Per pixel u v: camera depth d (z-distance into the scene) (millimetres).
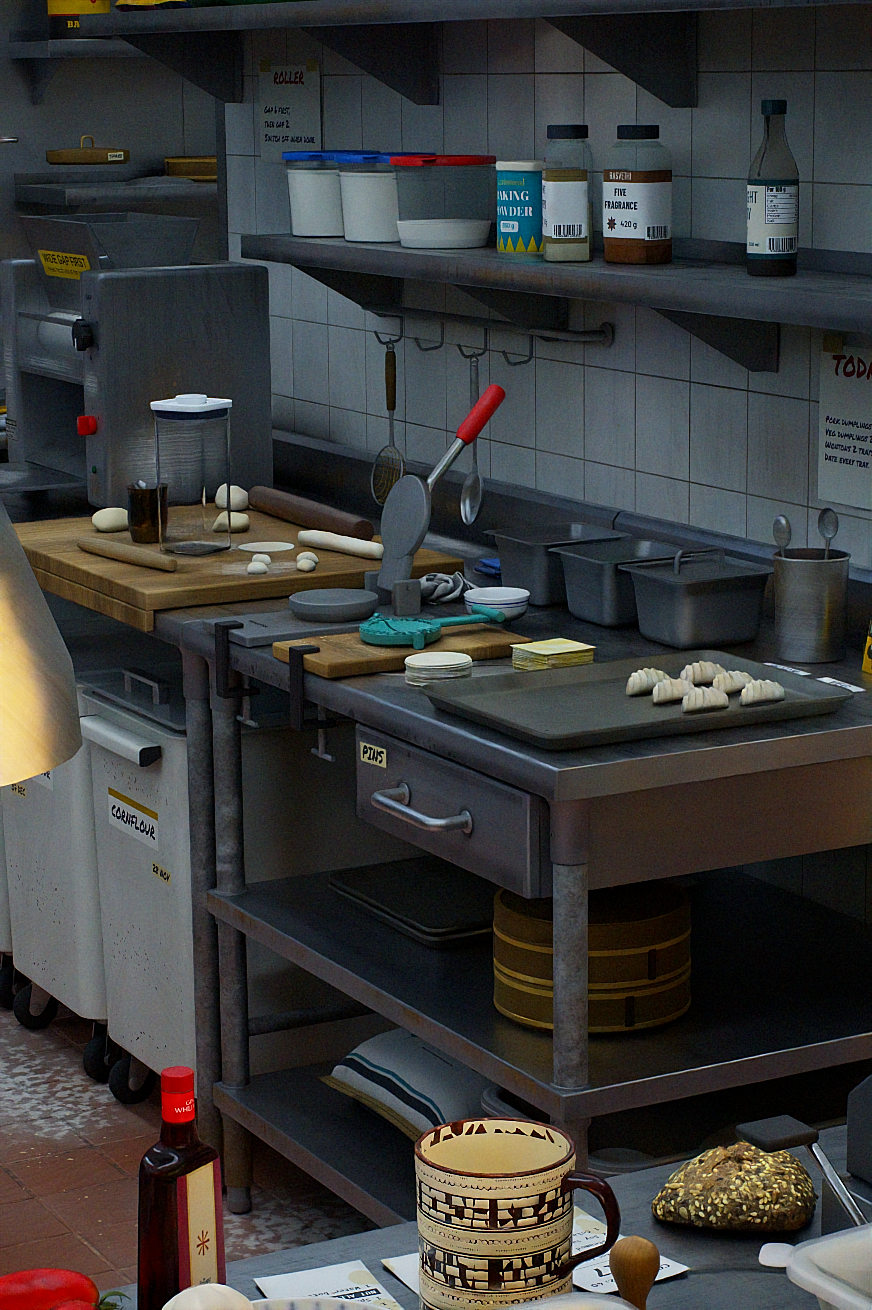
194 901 4320
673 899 3661
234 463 5203
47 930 4971
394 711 3619
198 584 4313
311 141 5351
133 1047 4678
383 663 3807
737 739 3414
